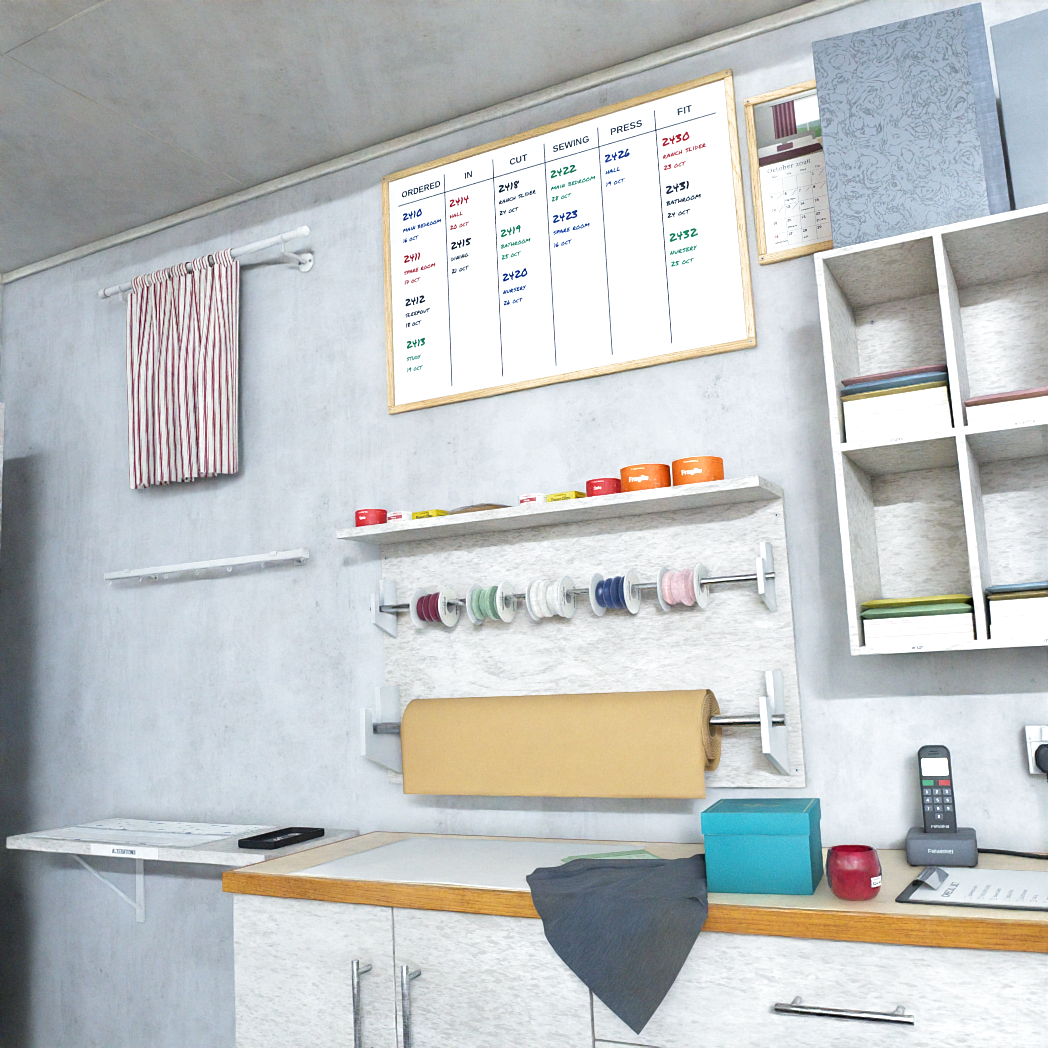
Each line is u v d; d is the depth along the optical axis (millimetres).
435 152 2262
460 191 2210
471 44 1967
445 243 2214
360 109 2178
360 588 2233
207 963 2327
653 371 1963
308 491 2329
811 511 1795
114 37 1881
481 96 2152
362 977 1624
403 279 2257
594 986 1410
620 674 1912
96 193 2486
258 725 2327
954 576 1669
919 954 1250
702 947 1376
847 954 1289
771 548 1800
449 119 2237
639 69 2031
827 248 1815
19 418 2848
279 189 2461
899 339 1750
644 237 1993
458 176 2217
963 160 1514
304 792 2247
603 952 1416
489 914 1508
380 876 1655
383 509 2080
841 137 1586
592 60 2039
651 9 1883
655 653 1885
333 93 2112
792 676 1764
